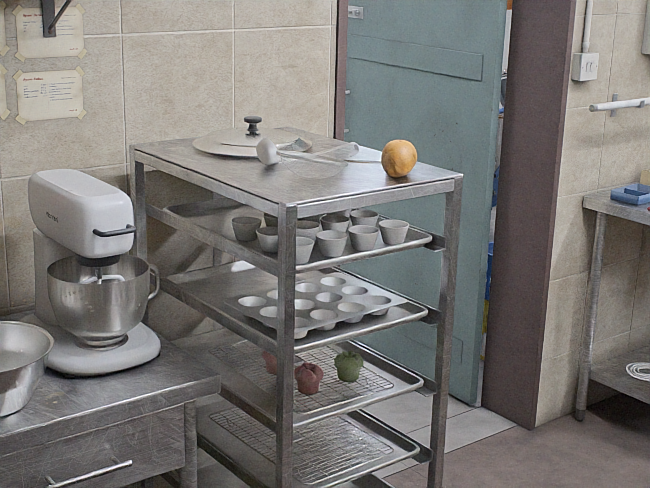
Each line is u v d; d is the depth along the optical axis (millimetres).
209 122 2450
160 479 2634
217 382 1969
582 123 3337
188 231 2157
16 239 2221
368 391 2192
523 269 3480
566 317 3558
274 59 2520
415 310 2182
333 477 2161
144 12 2271
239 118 2500
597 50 3289
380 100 3903
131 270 2071
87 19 2193
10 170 2172
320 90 2633
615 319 3752
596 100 3352
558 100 3238
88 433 1823
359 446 2255
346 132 4119
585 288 3585
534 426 3593
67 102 2212
